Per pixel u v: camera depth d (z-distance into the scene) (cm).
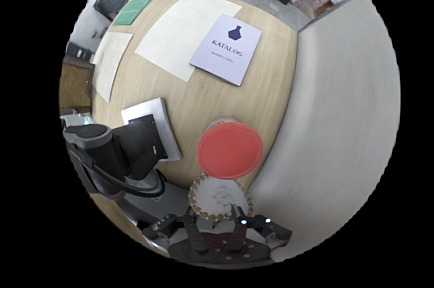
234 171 12.1
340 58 9.1
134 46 15.0
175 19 16.9
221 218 6.7
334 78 10.5
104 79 12.2
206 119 18.2
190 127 17.7
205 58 17.4
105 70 12.2
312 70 16.4
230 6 19.4
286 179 12.3
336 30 9.0
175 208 8.8
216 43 17.8
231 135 12.1
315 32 15.8
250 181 19.7
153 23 15.8
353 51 5.9
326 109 11.1
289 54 22.0
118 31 12.8
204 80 18.3
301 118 16.2
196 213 6.2
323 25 12.6
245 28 18.9
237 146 12.2
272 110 20.7
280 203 9.5
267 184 15.6
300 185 9.0
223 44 18.0
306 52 19.1
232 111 19.1
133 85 15.3
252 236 5.9
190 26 17.7
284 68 21.5
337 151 6.5
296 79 21.2
